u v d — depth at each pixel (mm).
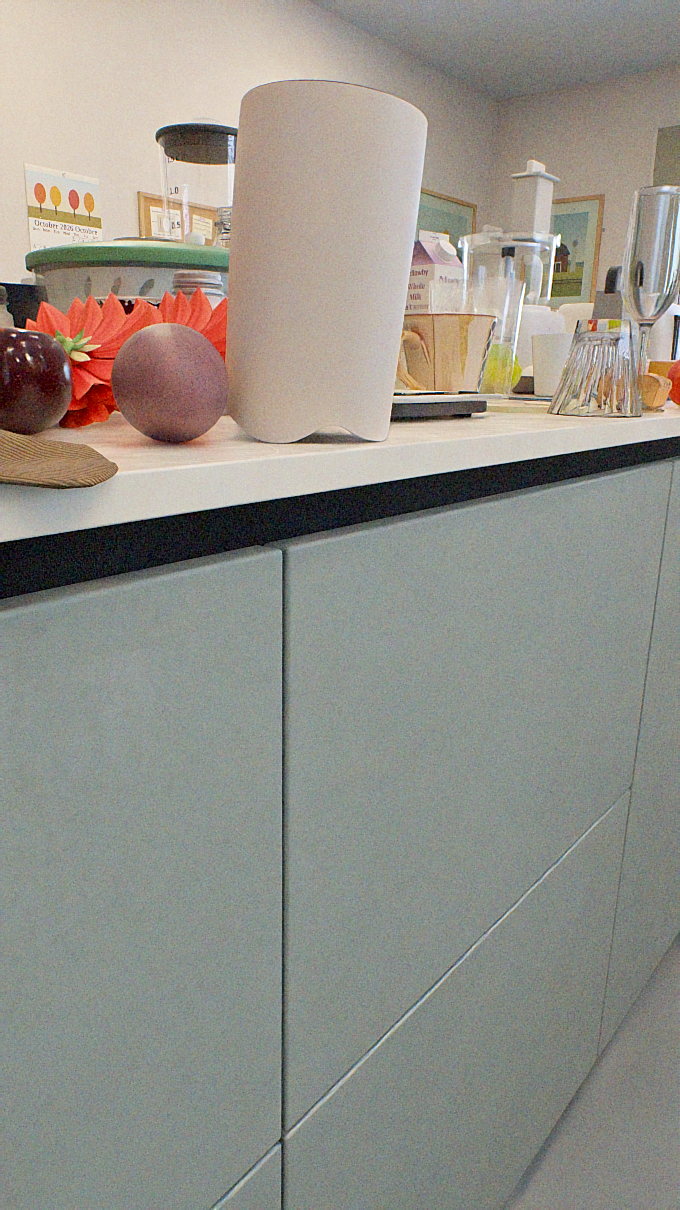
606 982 1050
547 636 696
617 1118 1117
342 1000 545
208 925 426
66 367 444
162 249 736
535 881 792
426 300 1232
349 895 527
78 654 332
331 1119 563
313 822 481
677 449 1029
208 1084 450
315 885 495
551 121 4797
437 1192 737
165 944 403
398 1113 644
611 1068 1197
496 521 587
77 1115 379
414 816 575
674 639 996
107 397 509
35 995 347
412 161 429
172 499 339
